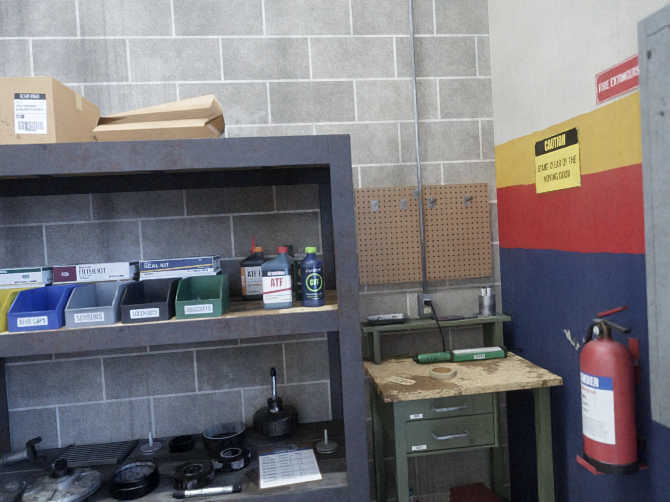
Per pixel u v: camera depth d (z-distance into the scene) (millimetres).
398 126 2296
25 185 2072
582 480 1795
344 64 2258
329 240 2242
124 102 2144
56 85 1647
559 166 1819
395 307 2313
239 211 2215
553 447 1982
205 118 1710
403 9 2286
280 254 1711
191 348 2202
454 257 2317
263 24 2209
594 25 1580
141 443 2110
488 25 2338
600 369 1420
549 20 1831
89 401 2154
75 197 2128
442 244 2308
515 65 2106
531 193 2036
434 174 2322
